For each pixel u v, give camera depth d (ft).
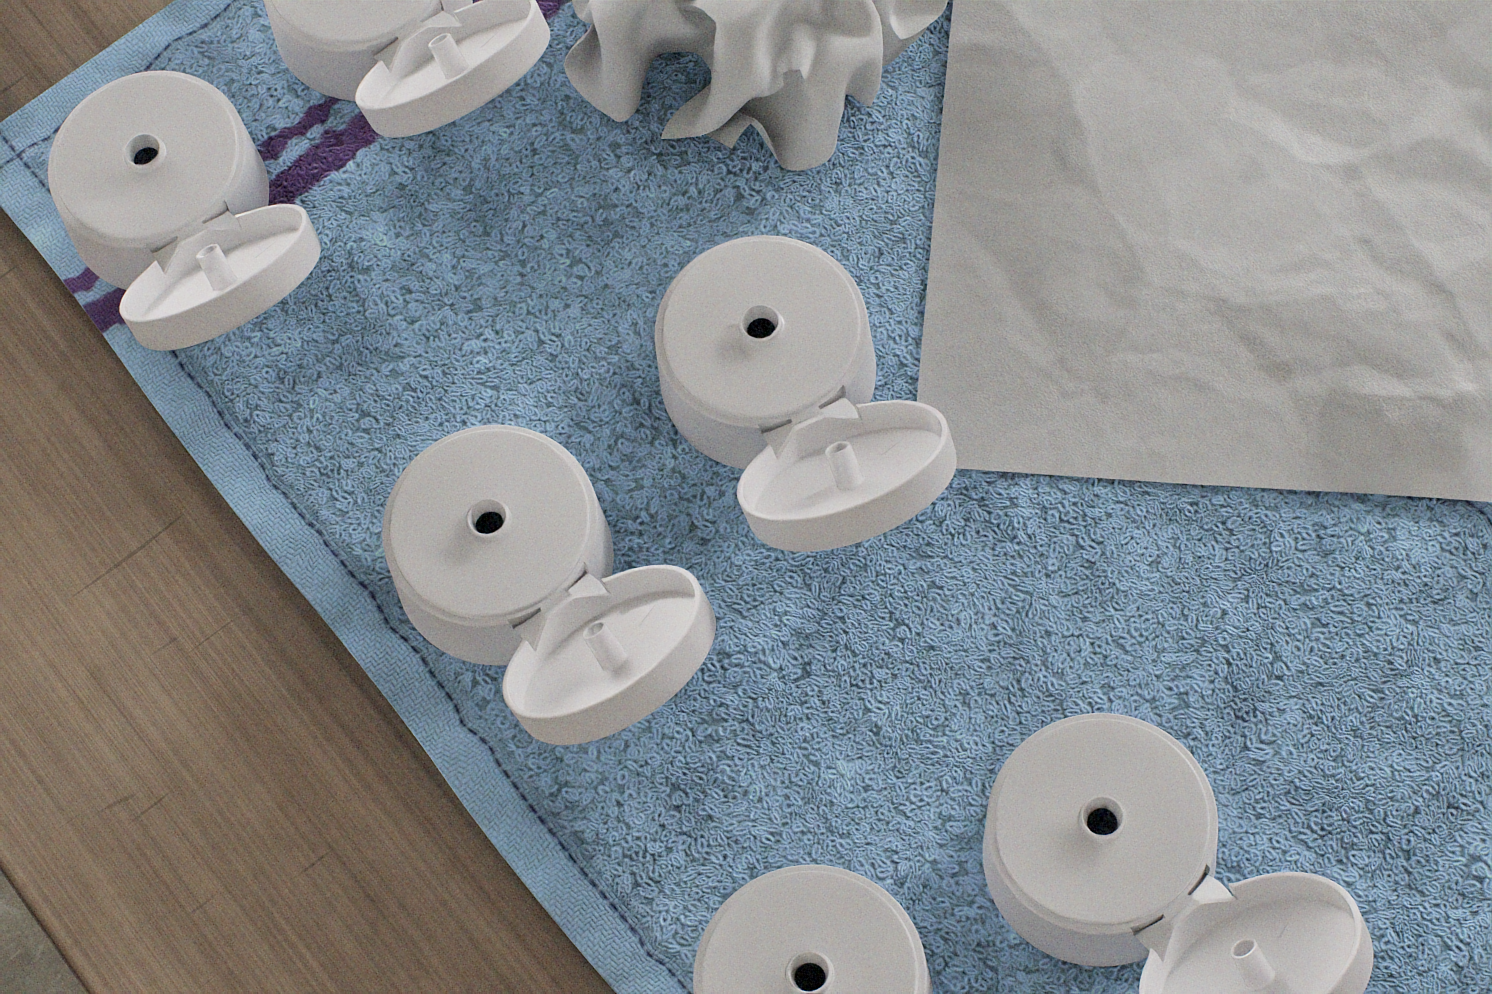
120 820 1.886
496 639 1.856
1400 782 1.818
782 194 2.011
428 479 1.875
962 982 1.790
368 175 2.040
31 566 1.961
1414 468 1.894
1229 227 1.972
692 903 1.823
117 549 1.961
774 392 1.881
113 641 1.935
